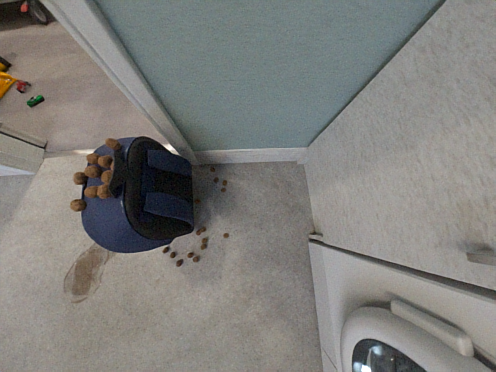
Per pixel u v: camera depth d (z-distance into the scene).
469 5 0.137
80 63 0.882
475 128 0.149
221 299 0.567
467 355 0.141
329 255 0.464
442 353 0.154
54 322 0.512
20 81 0.797
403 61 0.219
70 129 0.745
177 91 0.313
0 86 0.784
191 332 0.530
